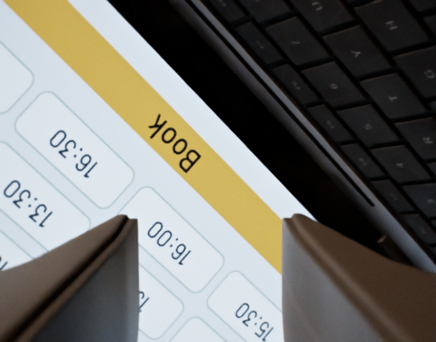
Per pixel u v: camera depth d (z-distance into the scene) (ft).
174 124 1.089
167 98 1.080
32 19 1.000
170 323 1.133
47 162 1.035
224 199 1.133
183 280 1.130
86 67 1.034
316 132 1.114
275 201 1.163
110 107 1.054
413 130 0.991
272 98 1.108
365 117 1.026
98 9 1.028
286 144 1.156
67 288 0.203
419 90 0.926
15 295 0.190
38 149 1.028
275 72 1.057
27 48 1.003
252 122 1.131
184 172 1.105
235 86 1.113
